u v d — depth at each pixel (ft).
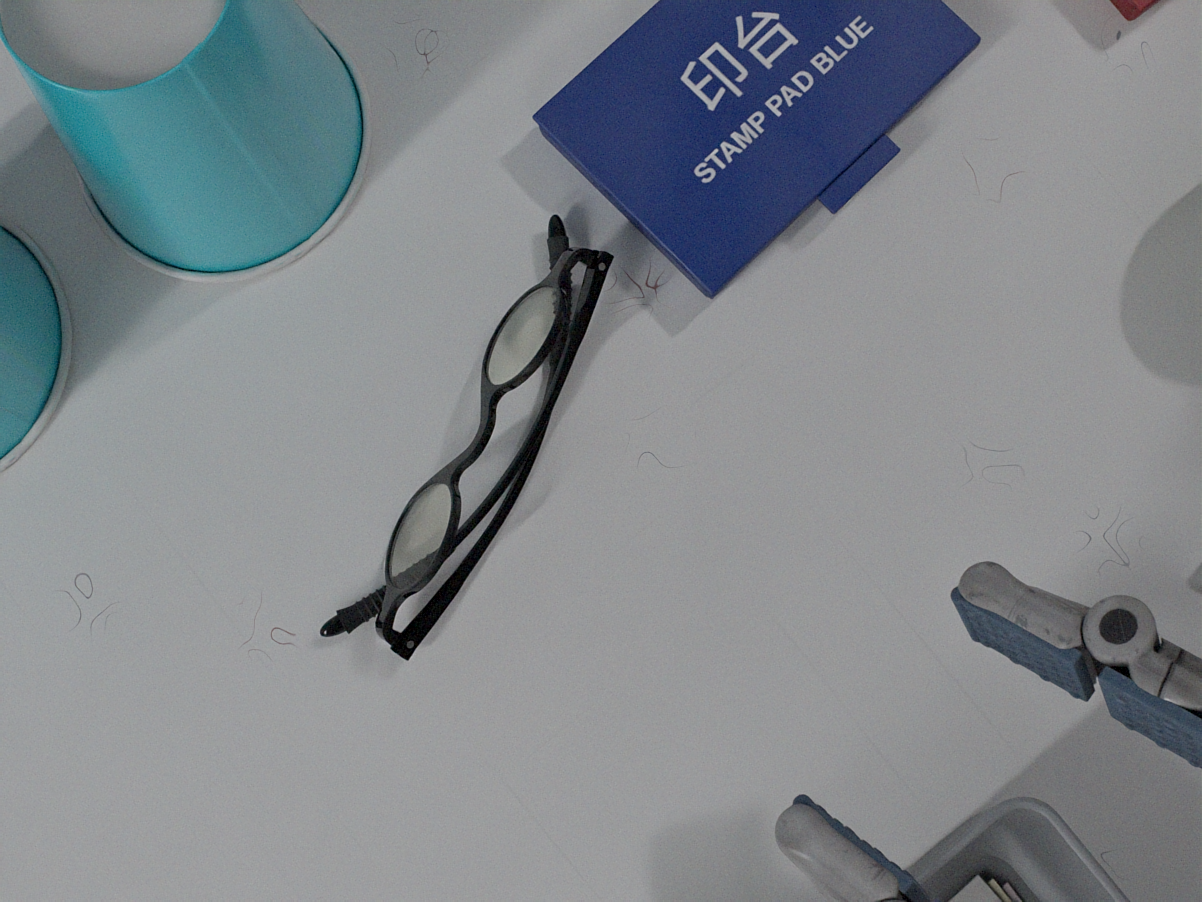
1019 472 1.547
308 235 1.570
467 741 1.516
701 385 1.561
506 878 1.498
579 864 1.499
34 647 1.531
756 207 1.536
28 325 1.495
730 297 1.573
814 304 1.571
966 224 1.581
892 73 1.554
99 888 1.499
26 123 1.604
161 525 1.546
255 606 1.535
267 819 1.507
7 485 1.552
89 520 1.547
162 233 1.486
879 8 1.563
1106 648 1.160
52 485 1.552
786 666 1.523
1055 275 1.573
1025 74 1.602
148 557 1.542
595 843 1.502
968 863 1.483
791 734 1.514
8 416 1.502
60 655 1.529
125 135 1.283
